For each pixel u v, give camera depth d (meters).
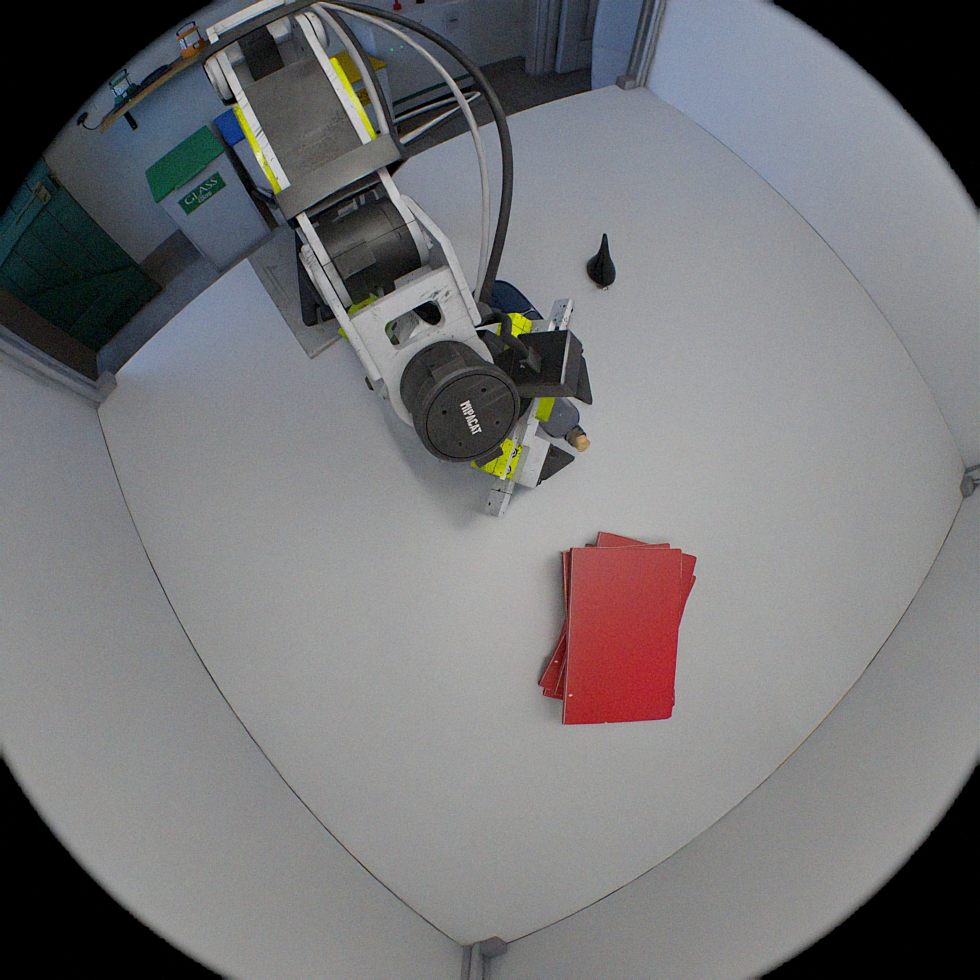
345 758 0.494
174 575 0.530
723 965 0.197
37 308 1.003
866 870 0.184
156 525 0.541
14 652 0.209
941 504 0.540
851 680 0.499
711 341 0.580
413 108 1.683
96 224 0.993
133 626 0.421
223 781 0.386
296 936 0.260
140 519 0.542
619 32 1.164
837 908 0.160
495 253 0.281
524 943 0.422
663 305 0.588
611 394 0.566
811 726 0.490
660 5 0.433
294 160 0.223
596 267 0.566
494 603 0.526
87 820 0.168
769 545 0.534
